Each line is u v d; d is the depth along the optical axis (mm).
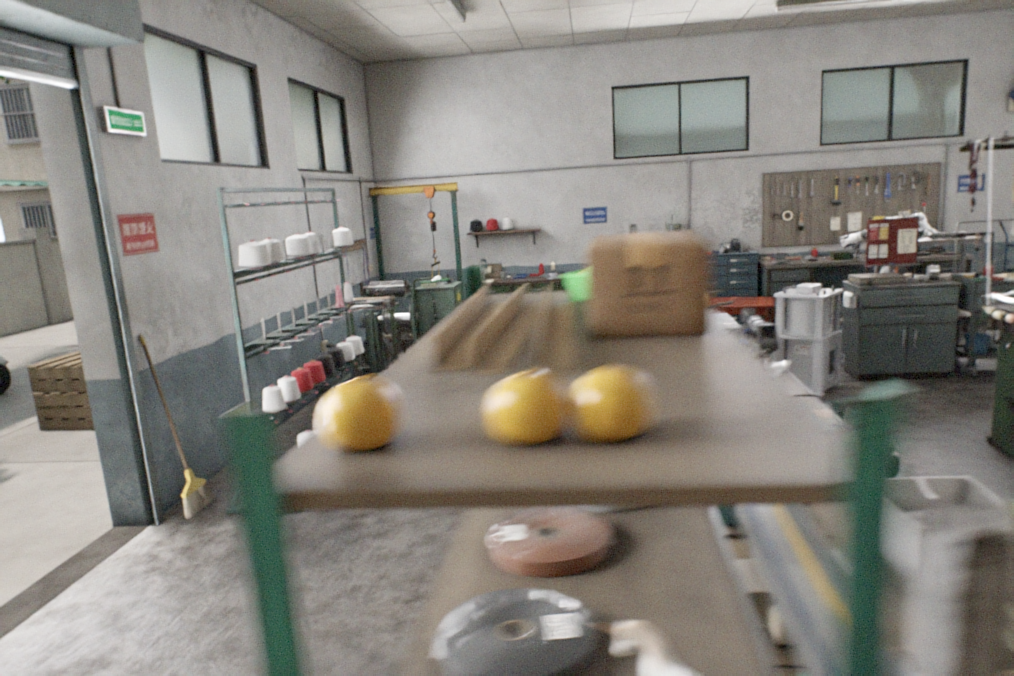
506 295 1446
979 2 7630
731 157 8590
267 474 509
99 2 3495
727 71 8415
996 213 8431
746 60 8369
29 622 3371
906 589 568
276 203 4613
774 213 8660
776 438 560
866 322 6277
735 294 8537
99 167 3938
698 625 930
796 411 621
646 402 570
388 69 8813
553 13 6971
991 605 401
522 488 496
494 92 8738
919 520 1963
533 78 8658
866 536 472
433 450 581
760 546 1161
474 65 8697
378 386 594
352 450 584
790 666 1529
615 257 948
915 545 1725
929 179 8363
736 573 1358
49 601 3547
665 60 8461
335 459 574
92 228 3979
